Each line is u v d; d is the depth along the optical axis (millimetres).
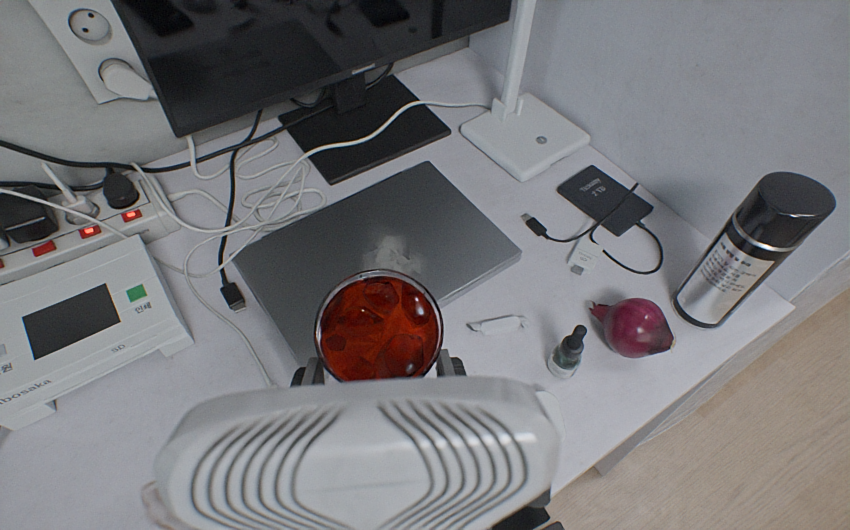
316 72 707
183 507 113
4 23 600
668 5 630
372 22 702
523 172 763
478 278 651
